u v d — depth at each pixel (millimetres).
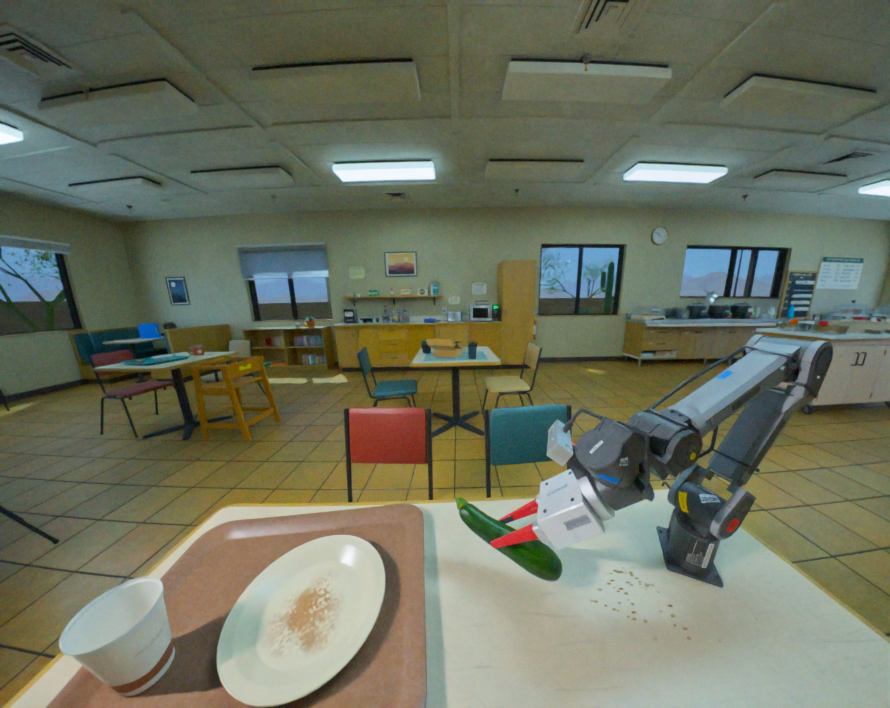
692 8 1329
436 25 1465
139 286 4673
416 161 2974
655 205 4413
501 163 2981
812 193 3636
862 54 1475
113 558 1099
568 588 396
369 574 406
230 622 326
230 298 4767
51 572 996
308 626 340
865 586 928
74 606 879
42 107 1638
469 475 1769
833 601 344
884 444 1909
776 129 2316
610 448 298
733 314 4652
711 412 325
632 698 270
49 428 2361
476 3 1345
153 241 4500
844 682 257
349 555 442
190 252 4564
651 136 2531
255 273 4647
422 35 1524
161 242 4509
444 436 2305
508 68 1704
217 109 2016
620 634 333
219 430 2416
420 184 3560
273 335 4923
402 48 1606
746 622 333
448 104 2121
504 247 4669
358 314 4886
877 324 2461
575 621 351
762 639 311
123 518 1336
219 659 285
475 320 4457
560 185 3682
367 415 965
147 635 259
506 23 1459
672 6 1327
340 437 2298
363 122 2279
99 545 1158
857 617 319
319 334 4936
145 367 1974
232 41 1467
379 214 4504
